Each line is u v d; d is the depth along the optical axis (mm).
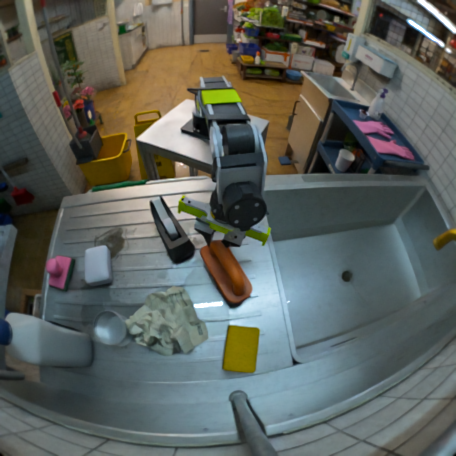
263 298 494
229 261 431
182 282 504
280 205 738
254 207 318
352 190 719
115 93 2779
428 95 652
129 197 629
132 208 609
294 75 2954
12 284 1166
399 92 851
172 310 456
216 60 3567
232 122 339
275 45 2829
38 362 207
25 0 374
